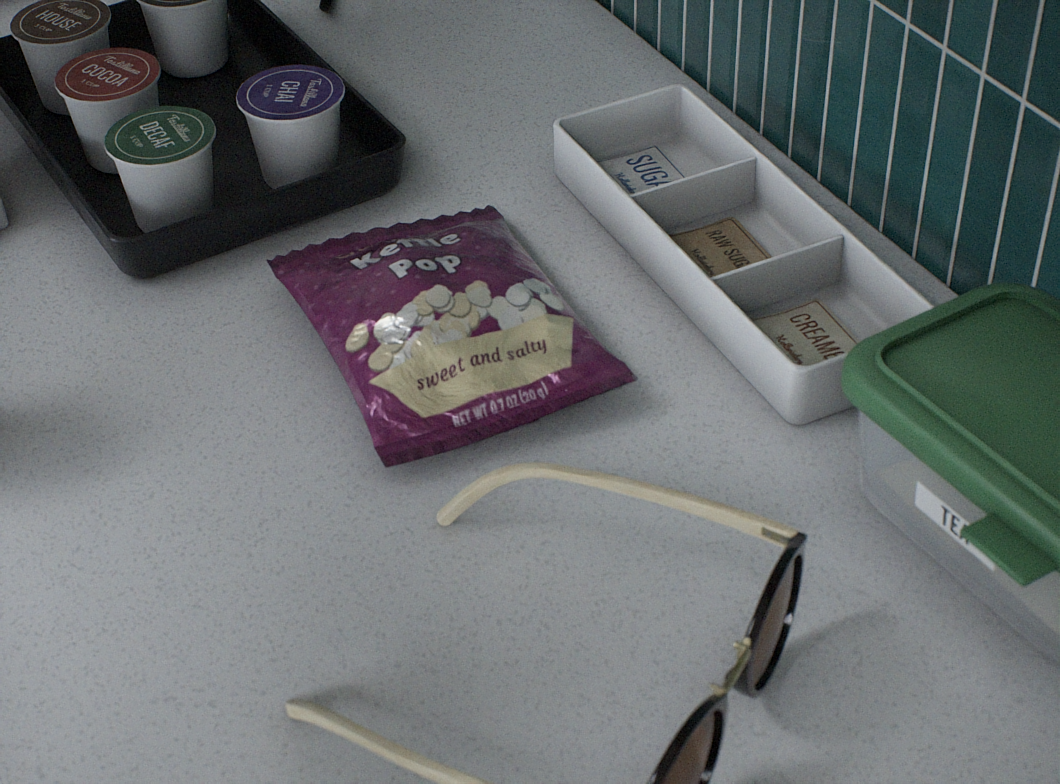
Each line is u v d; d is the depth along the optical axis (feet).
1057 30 2.140
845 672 1.991
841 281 2.501
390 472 2.278
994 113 2.302
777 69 2.740
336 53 3.092
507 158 2.814
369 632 2.073
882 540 2.142
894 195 2.572
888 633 2.031
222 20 2.989
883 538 2.144
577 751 1.927
